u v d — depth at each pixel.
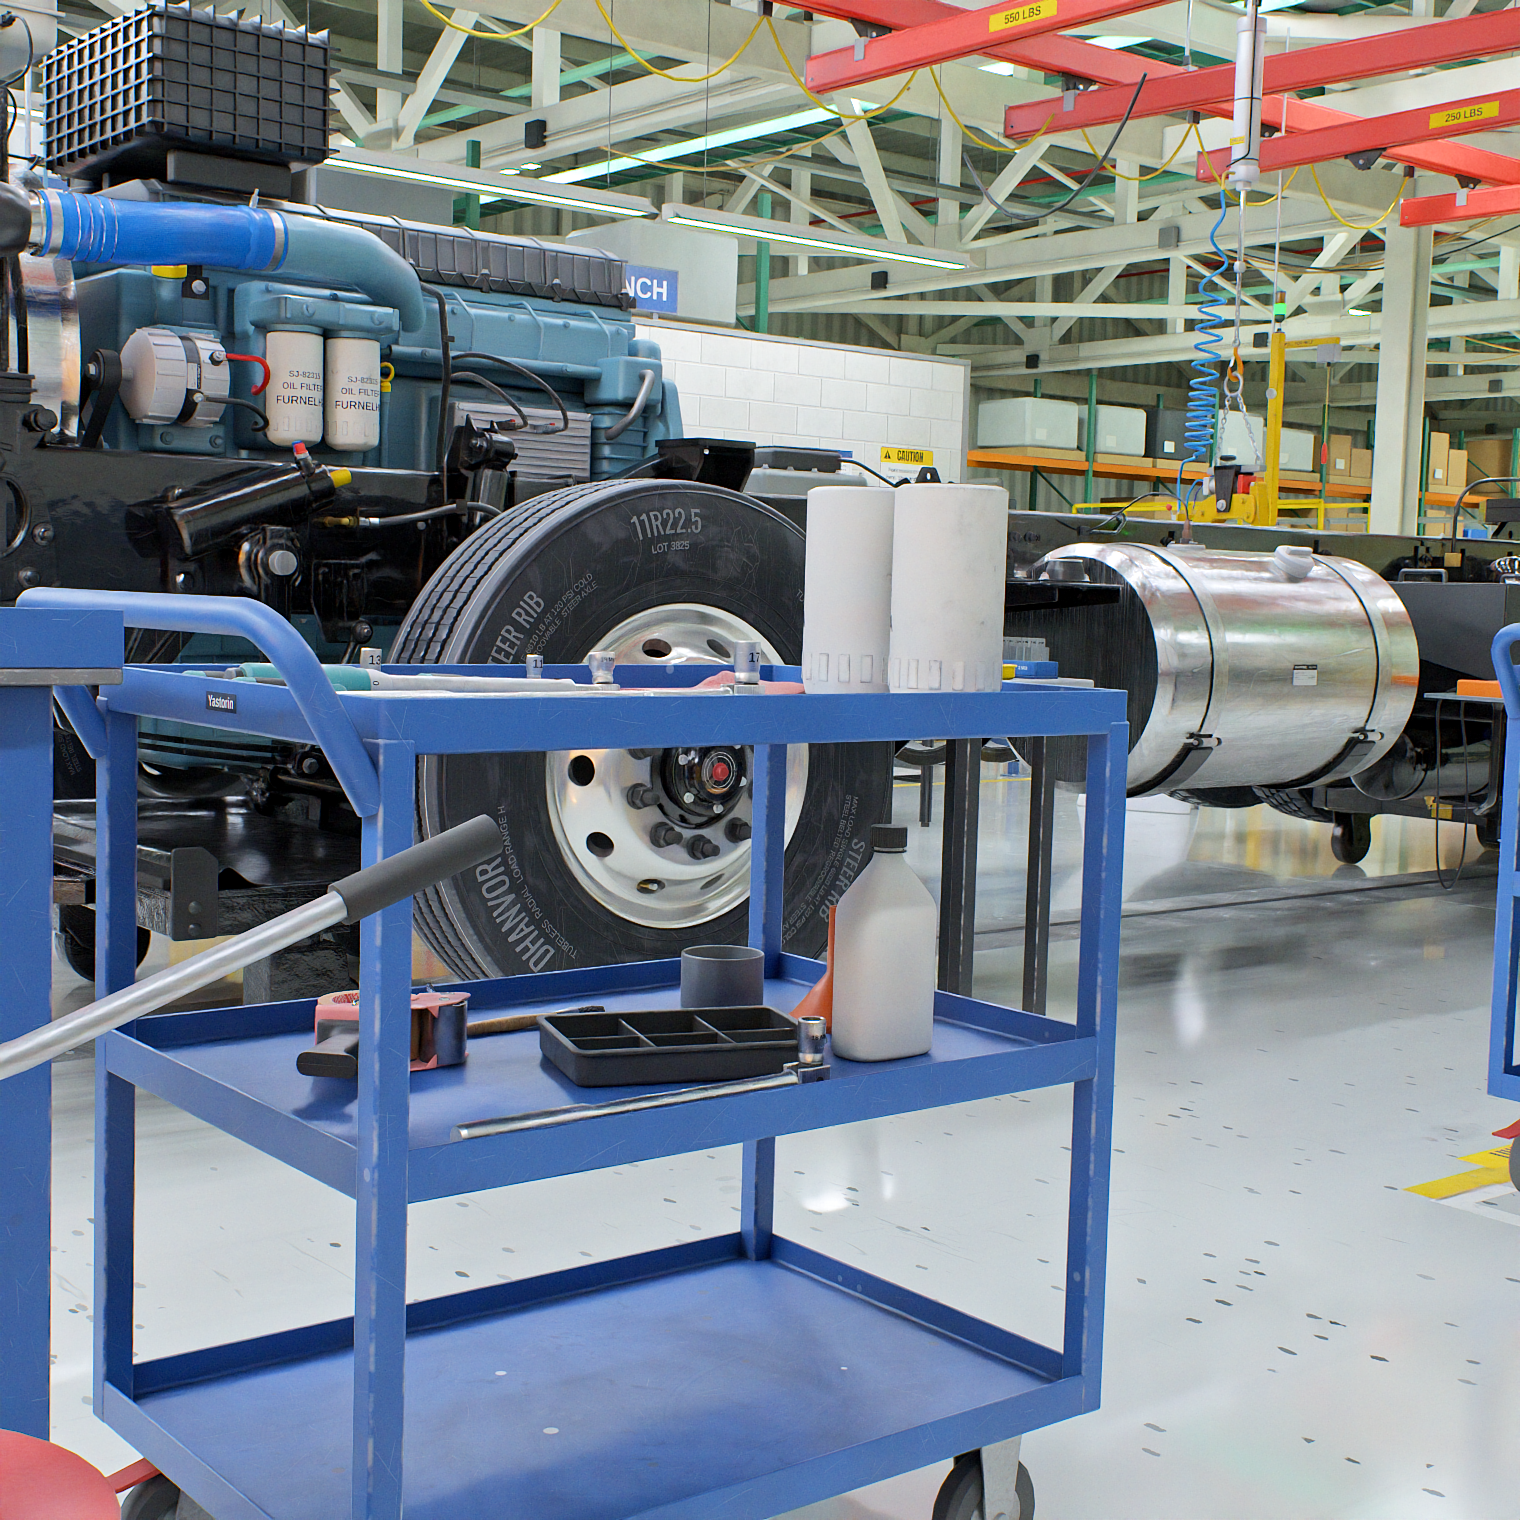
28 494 3.689
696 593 3.765
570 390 4.695
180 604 1.548
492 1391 2.027
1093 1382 2.045
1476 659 5.643
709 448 4.564
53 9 3.736
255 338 4.104
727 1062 1.906
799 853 3.965
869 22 10.190
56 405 3.780
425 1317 2.193
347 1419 1.951
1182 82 10.585
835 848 4.007
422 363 4.450
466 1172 1.571
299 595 4.060
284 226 3.908
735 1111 1.732
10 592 3.689
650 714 1.644
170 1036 1.989
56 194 3.579
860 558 2.025
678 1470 1.859
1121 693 1.991
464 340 4.396
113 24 4.117
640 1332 2.198
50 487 3.740
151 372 3.854
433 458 4.422
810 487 5.244
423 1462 1.861
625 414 4.619
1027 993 4.357
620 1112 1.732
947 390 14.658
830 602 2.037
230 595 3.946
